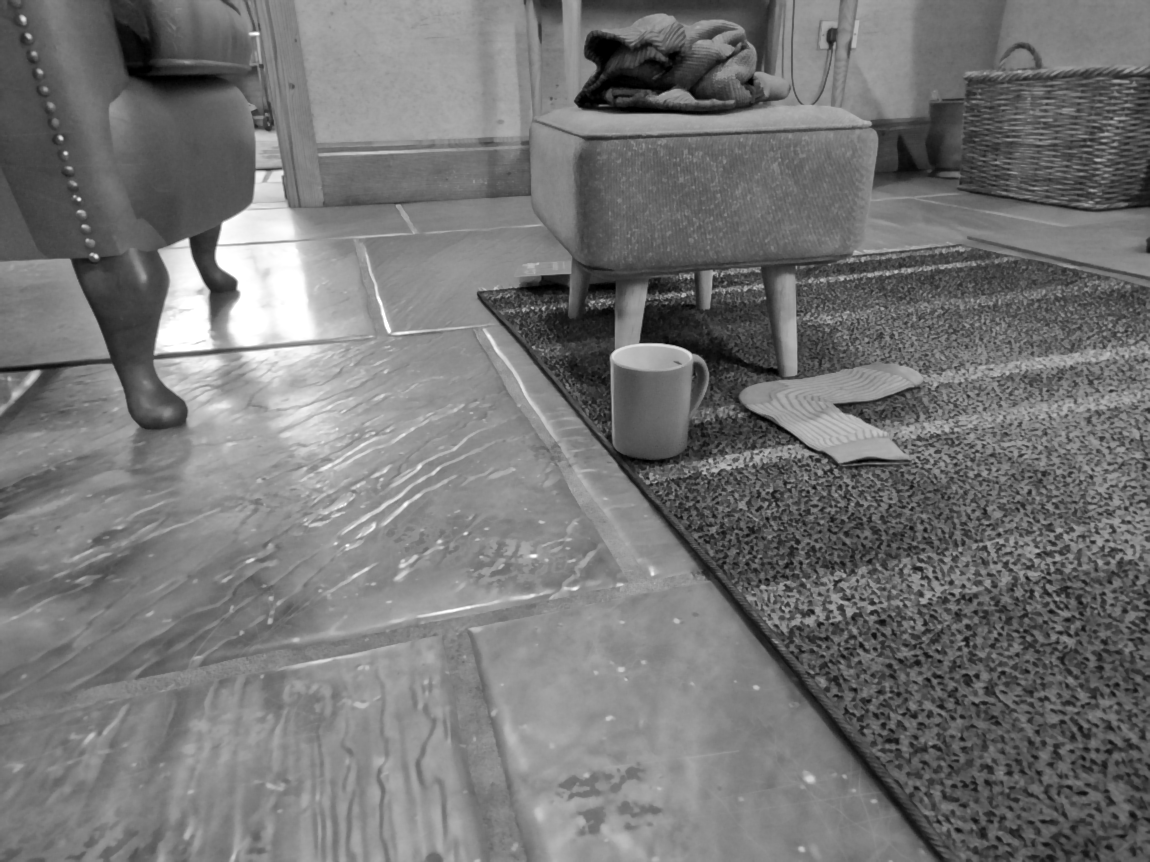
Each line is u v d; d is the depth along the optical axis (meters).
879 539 0.631
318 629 0.561
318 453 0.826
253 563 0.639
